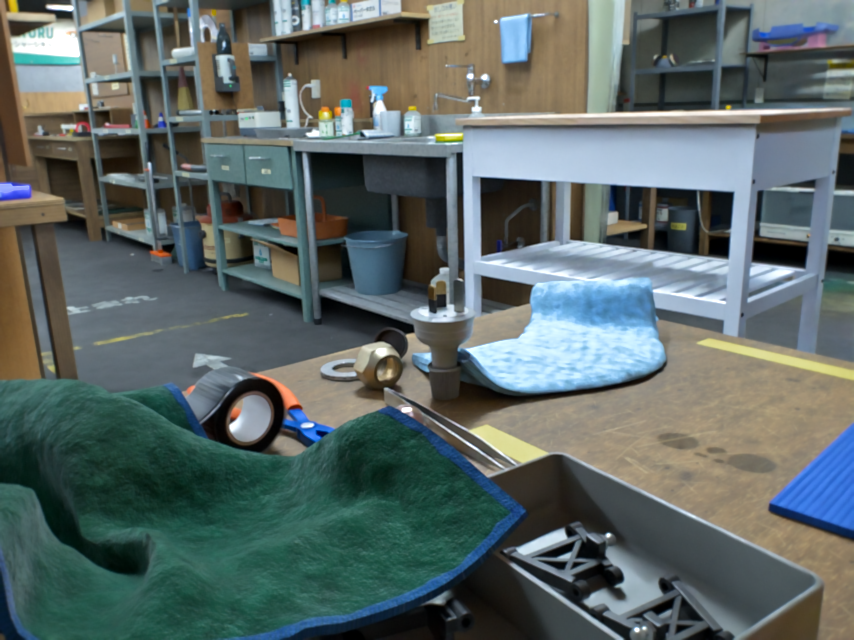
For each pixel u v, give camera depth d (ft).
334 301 12.718
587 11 8.546
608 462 1.243
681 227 15.711
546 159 6.773
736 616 0.851
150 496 0.968
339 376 1.653
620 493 0.988
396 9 10.881
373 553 0.854
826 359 1.697
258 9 14.284
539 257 7.828
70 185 23.629
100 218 19.740
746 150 5.446
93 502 0.937
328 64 12.807
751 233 5.620
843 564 0.953
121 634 0.690
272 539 0.918
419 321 1.466
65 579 0.761
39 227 5.607
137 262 16.670
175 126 17.671
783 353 1.746
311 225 10.938
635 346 1.711
